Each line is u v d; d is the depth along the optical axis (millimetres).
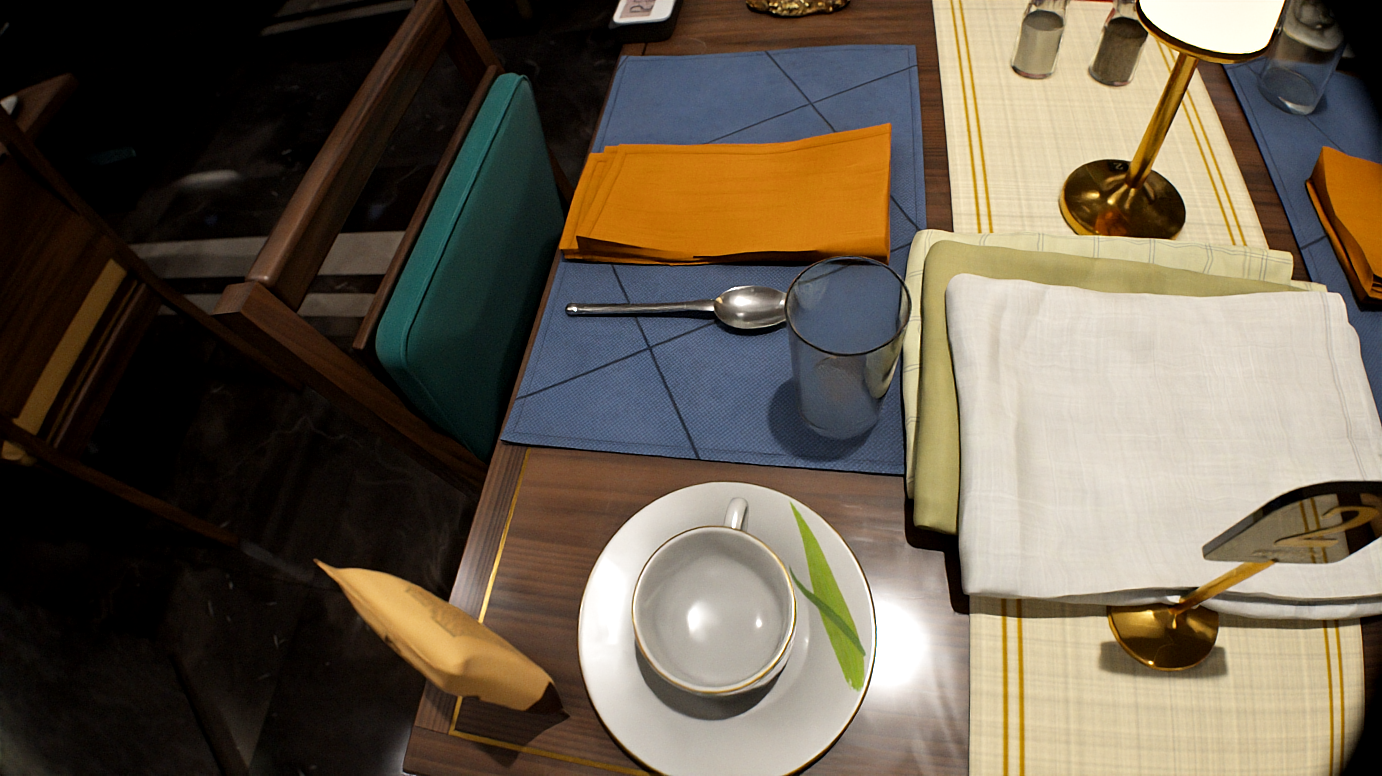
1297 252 443
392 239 1770
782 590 362
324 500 1405
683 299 526
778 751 349
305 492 1425
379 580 293
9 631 896
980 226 506
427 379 562
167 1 2154
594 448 475
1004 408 387
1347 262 420
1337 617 314
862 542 410
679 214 558
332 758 1134
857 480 430
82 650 1031
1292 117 502
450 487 1361
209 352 1707
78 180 2043
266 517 1413
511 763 385
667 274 541
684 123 628
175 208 2093
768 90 629
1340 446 352
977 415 382
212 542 1409
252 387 1610
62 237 1007
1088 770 325
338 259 1776
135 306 1196
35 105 1059
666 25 689
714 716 369
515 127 658
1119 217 469
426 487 1372
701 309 503
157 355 1749
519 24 2190
